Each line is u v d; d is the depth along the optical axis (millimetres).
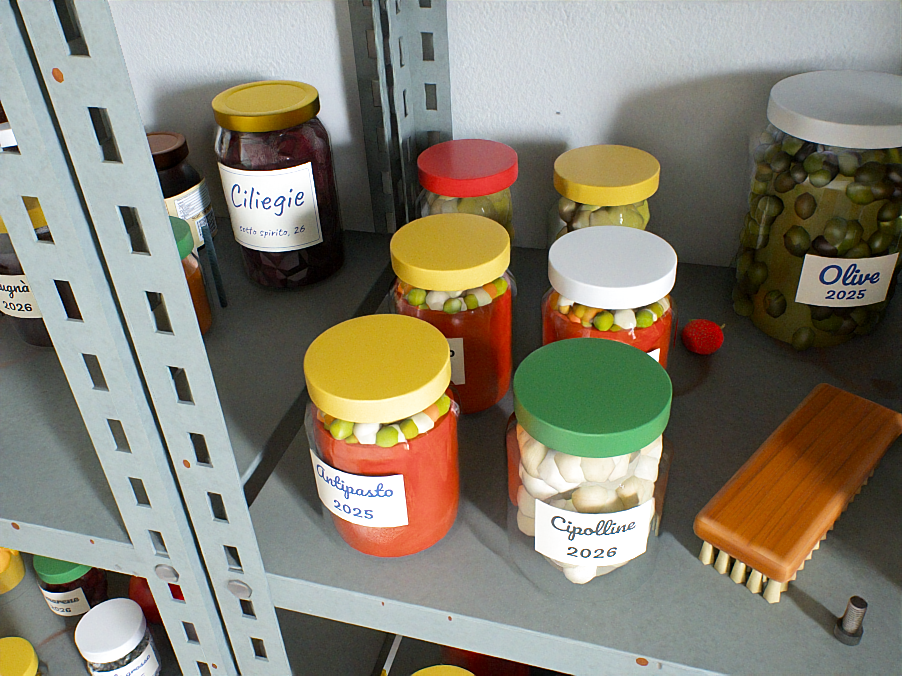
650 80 643
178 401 393
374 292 700
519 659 436
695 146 662
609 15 624
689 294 662
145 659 795
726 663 401
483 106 692
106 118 340
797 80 556
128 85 300
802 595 430
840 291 543
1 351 644
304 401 592
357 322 447
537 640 422
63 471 532
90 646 770
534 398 389
